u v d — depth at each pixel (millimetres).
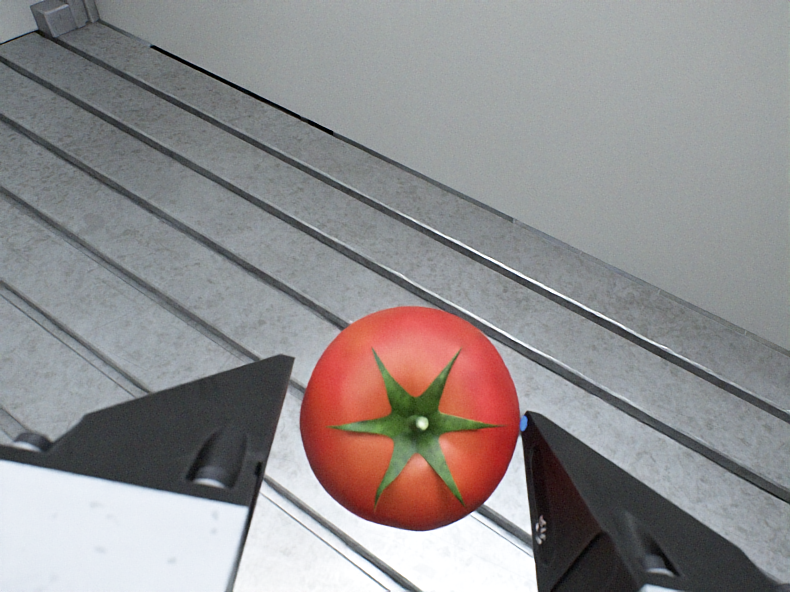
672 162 385
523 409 375
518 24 385
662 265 439
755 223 379
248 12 519
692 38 332
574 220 459
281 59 532
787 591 103
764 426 381
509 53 402
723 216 388
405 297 428
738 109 342
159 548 75
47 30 621
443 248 464
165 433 98
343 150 537
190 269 429
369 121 518
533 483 142
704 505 343
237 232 458
